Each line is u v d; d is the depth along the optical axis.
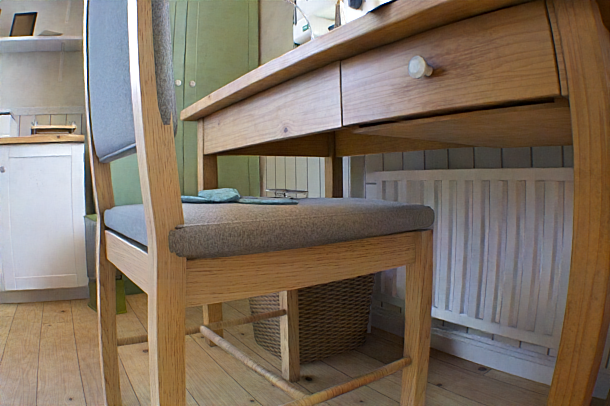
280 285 0.523
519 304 0.877
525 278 0.863
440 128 0.604
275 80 0.815
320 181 1.735
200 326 0.885
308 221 0.521
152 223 0.426
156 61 0.413
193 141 1.975
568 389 0.328
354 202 0.685
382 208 0.621
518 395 0.823
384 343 1.281
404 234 0.659
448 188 1.072
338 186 1.513
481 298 0.988
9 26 1.826
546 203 0.813
